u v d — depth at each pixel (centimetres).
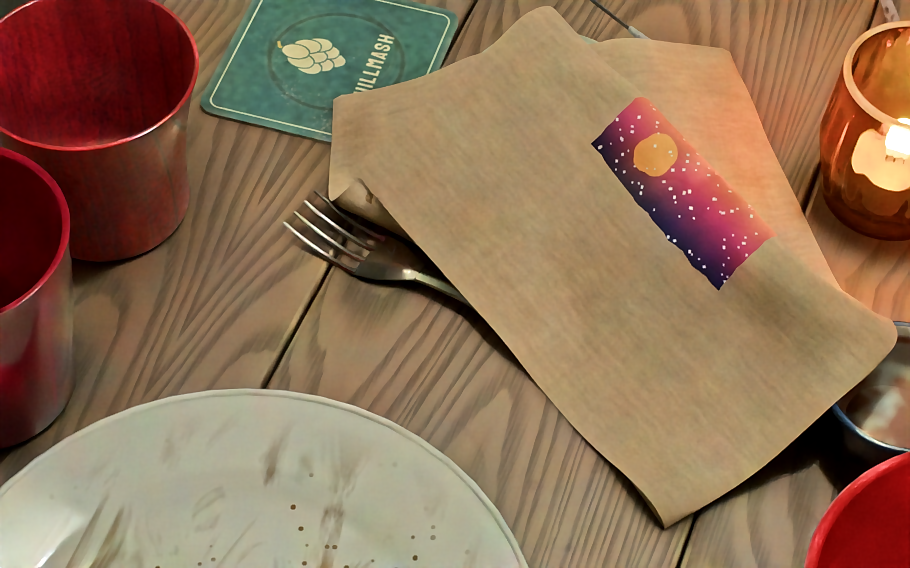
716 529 70.0
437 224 75.9
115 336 74.6
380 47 84.8
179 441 69.6
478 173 75.6
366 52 84.6
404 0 86.7
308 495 69.2
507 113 75.6
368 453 69.4
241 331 75.0
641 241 73.0
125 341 74.5
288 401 70.4
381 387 73.5
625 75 78.3
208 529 68.5
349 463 69.3
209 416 70.1
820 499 71.0
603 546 69.4
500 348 74.8
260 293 76.2
